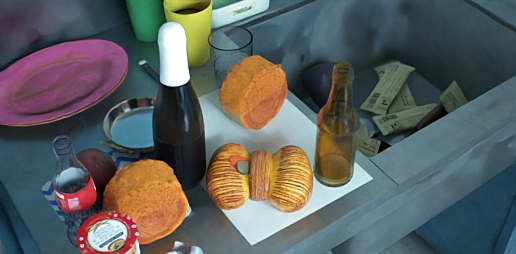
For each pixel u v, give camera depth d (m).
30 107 1.056
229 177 0.894
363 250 1.156
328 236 0.914
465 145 1.020
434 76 1.514
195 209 0.917
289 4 1.295
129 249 0.730
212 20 1.213
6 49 1.118
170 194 0.822
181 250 0.855
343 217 0.910
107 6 1.199
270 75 0.973
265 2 1.257
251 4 1.238
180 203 0.842
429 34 1.470
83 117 1.051
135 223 0.829
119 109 1.045
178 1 1.125
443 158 0.997
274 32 1.308
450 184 1.215
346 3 1.388
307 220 0.905
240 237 0.882
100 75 1.113
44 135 1.020
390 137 1.406
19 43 1.128
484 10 1.307
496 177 1.496
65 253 0.857
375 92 1.476
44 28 1.143
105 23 1.218
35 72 1.119
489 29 1.314
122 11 1.226
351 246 1.148
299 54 1.392
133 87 1.107
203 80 1.121
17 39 1.121
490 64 1.351
